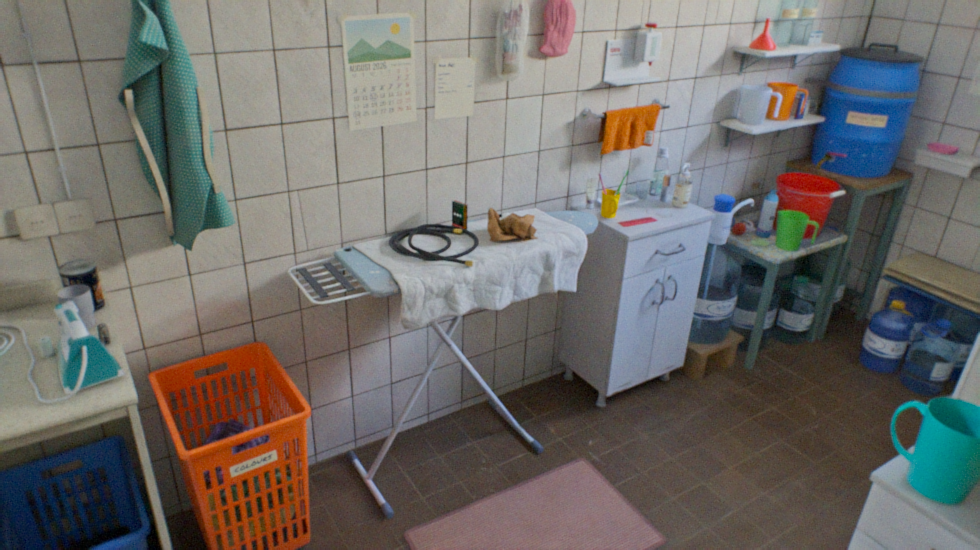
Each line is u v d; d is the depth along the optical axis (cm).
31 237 173.1
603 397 288.4
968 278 306.0
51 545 199.2
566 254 229.7
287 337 226.4
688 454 265.6
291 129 199.3
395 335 250.9
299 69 193.7
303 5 187.5
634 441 271.4
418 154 225.7
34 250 175.7
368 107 209.4
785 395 302.1
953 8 300.6
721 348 307.4
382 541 223.4
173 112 171.1
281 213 208.0
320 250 220.2
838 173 321.1
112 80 170.0
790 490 250.1
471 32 218.4
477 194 245.4
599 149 269.1
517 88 236.5
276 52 188.5
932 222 327.3
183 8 172.1
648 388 303.4
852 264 366.0
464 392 282.4
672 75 274.7
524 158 250.6
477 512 235.2
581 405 290.9
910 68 297.5
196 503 191.5
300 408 192.4
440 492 243.5
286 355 229.0
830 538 230.7
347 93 204.0
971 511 135.4
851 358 330.6
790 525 235.2
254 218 204.0
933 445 134.0
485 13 218.4
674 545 226.0
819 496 247.9
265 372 218.6
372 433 264.0
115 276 189.0
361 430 260.2
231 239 202.7
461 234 230.5
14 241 172.4
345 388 248.0
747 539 229.1
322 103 201.3
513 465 257.0
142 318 197.8
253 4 180.5
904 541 142.0
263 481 189.7
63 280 171.1
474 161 239.2
